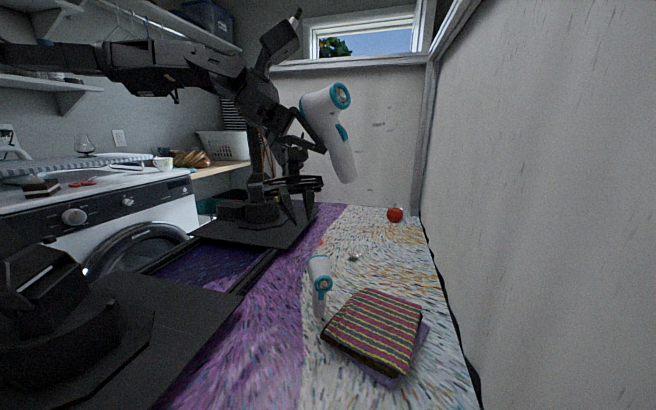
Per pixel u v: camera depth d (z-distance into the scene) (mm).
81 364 333
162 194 1100
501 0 404
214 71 300
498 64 390
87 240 845
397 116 1048
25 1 1043
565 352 207
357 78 1044
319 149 343
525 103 296
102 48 272
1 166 836
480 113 454
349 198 1220
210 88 347
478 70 485
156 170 1219
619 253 167
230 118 2446
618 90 179
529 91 289
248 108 270
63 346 316
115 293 511
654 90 157
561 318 219
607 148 185
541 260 244
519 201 300
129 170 1214
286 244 729
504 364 294
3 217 653
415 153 1056
